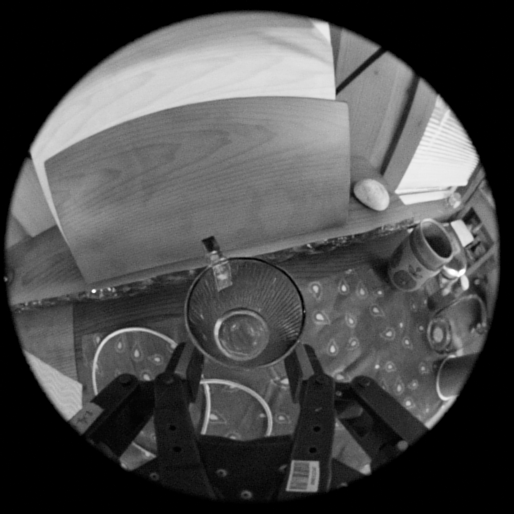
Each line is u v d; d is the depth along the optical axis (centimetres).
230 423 23.3
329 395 7.1
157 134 21.2
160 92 19.7
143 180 23.5
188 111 20.7
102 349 27.4
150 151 22.0
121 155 21.0
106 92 16.7
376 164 54.5
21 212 27.7
